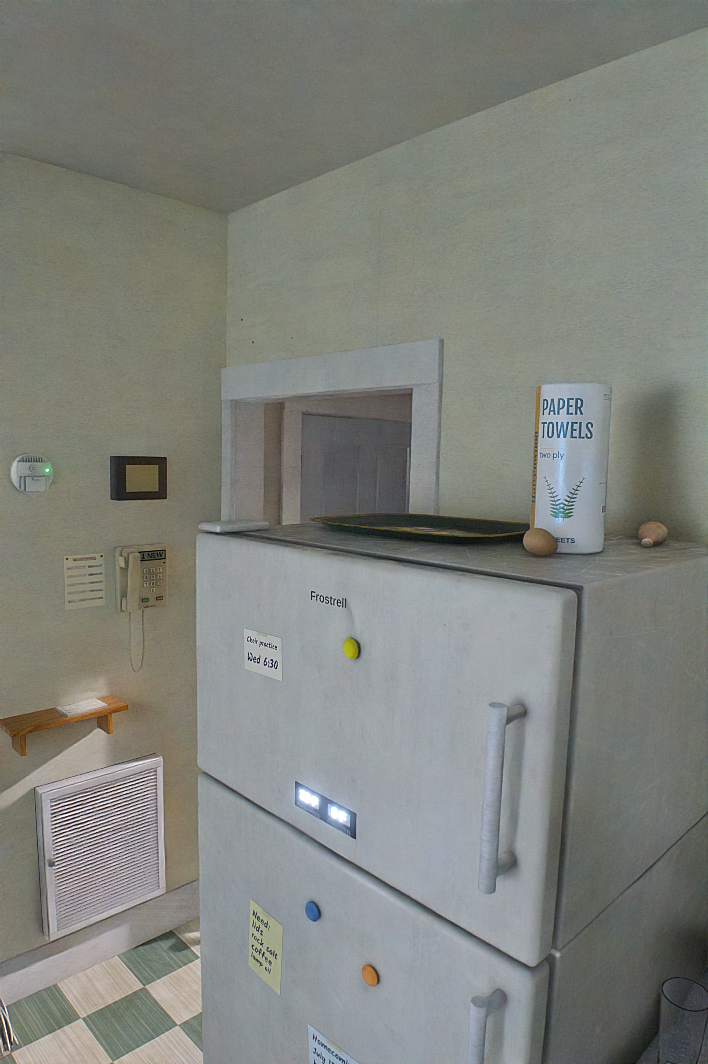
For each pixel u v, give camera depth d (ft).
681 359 4.724
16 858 7.362
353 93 5.525
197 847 9.003
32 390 7.077
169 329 8.082
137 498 7.826
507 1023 2.926
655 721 3.446
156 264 7.888
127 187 7.555
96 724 7.891
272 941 4.165
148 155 6.763
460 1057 3.129
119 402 7.745
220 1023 4.695
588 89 5.064
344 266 7.050
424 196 6.255
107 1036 7.010
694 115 4.536
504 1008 2.935
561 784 2.811
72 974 7.860
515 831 2.854
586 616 2.821
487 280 5.827
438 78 5.260
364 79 5.306
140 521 8.056
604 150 5.013
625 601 3.063
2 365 6.850
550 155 5.330
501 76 5.197
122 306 7.659
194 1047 6.927
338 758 3.630
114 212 7.484
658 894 3.752
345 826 3.611
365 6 4.393
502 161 5.644
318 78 5.305
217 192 7.746
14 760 7.273
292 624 3.844
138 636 8.167
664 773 3.609
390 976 3.439
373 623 3.389
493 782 2.687
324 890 3.778
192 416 8.402
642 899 3.590
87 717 7.380
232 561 4.230
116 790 7.948
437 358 6.170
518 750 2.825
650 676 3.343
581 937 3.108
